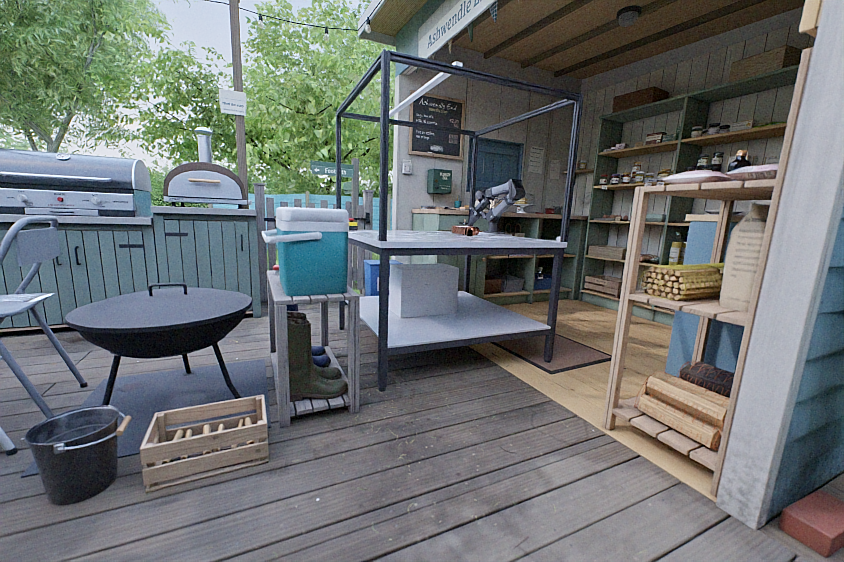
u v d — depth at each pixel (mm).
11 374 1774
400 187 3405
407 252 1661
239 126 3084
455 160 3598
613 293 3499
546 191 4164
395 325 2026
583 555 929
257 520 996
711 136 2699
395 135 3347
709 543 978
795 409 1014
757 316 995
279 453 1273
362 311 2287
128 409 1501
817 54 868
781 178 968
